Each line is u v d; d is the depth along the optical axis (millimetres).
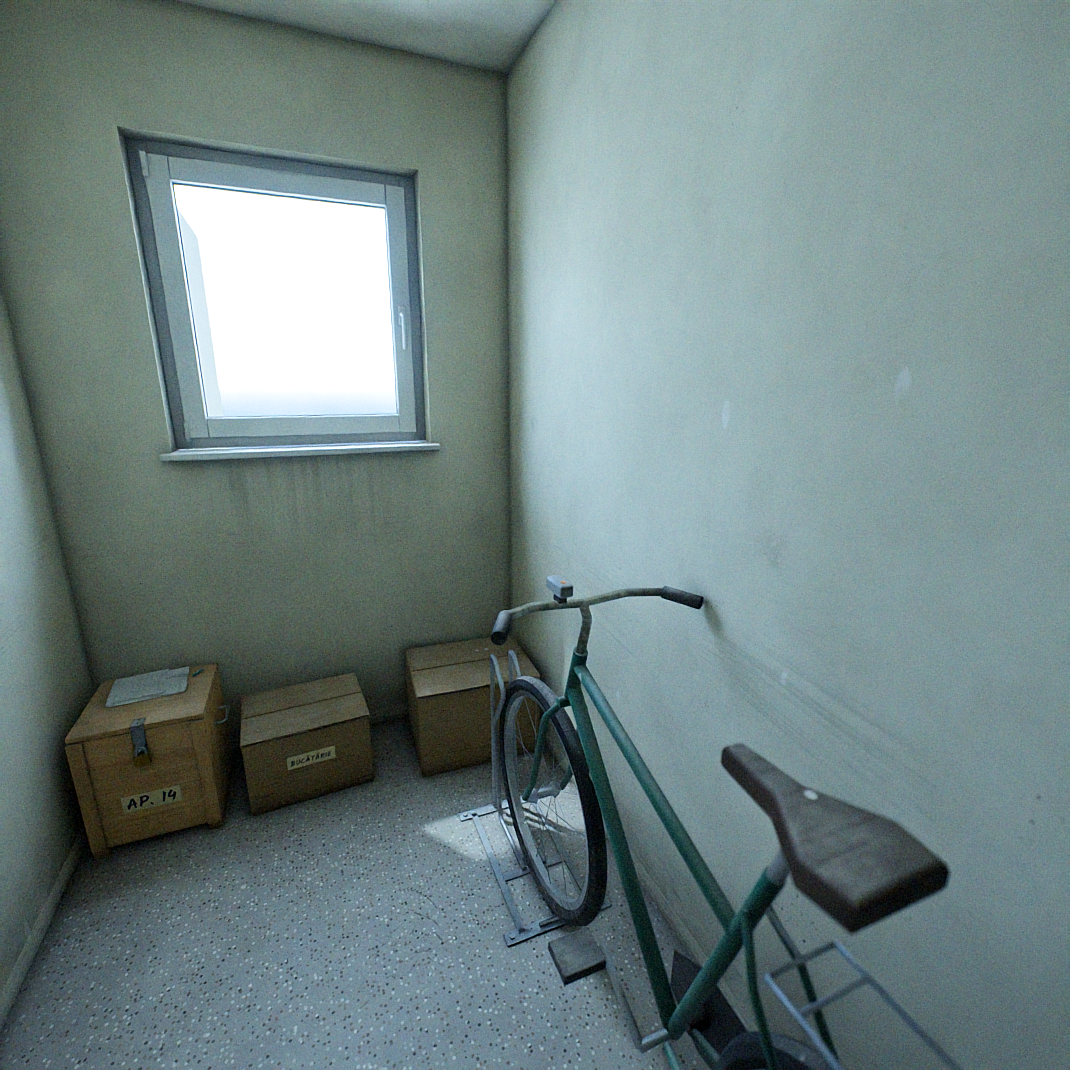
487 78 2003
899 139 777
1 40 1525
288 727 1948
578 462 1791
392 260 2086
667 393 1323
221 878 1689
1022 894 726
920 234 764
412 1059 1240
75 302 1719
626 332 1460
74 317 1727
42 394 1743
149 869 1719
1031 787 705
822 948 754
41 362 1723
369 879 1688
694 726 1352
